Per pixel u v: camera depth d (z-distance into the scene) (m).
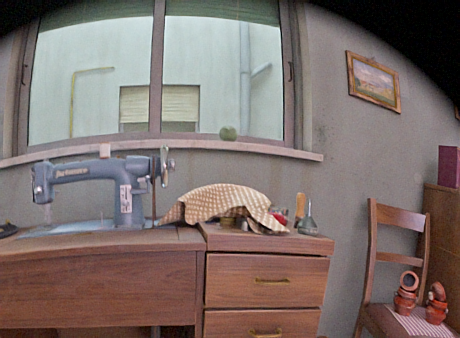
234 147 0.941
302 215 0.729
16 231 0.838
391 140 0.940
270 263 0.657
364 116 0.896
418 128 0.897
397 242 1.168
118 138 1.000
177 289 0.690
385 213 1.048
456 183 0.826
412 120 0.881
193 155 0.974
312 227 0.657
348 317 1.331
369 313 1.095
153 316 0.716
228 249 0.634
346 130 0.932
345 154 0.982
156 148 0.951
